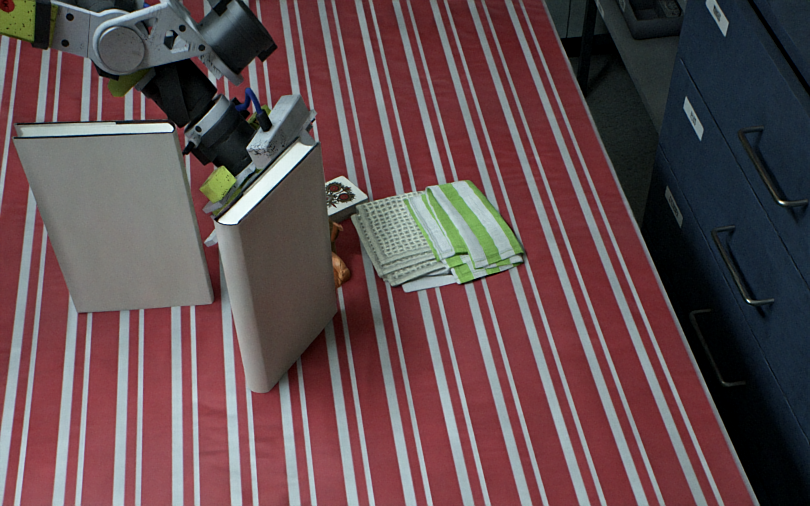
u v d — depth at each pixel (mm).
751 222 1481
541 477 1059
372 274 1251
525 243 1288
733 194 1530
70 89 1480
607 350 1173
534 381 1143
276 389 1133
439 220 1270
